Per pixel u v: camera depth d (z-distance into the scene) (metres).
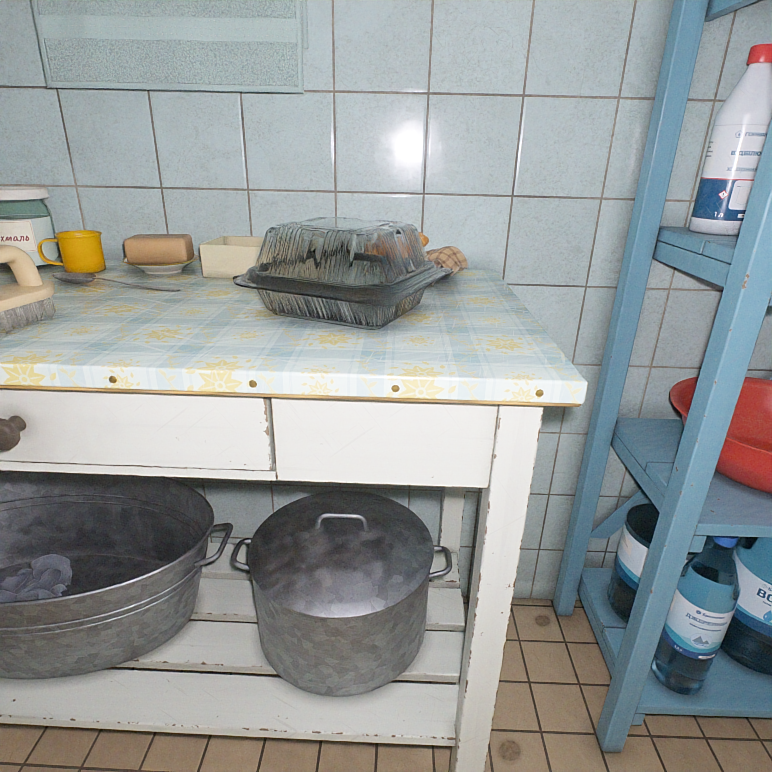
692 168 0.858
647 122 0.833
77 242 0.794
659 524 0.754
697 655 0.851
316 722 0.749
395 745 0.928
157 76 0.751
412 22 0.789
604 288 0.943
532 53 0.801
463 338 0.561
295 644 0.751
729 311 0.610
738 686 0.914
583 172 0.866
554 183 0.875
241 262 0.792
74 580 0.981
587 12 0.777
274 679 0.809
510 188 0.880
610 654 0.990
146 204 0.909
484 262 0.931
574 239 0.910
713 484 0.815
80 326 0.572
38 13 0.724
